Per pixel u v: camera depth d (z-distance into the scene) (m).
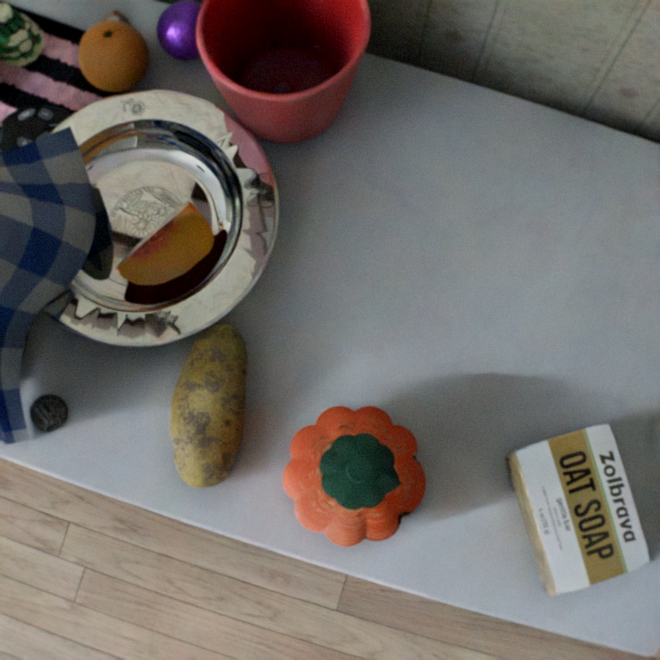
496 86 0.644
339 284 0.586
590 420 0.565
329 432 0.507
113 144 0.599
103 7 0.635
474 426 0.565
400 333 0.578
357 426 0.507
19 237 0.504
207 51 0.523
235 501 0.555
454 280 0.586
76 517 1.337
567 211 0.597
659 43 0.525
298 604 1.308
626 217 0.596
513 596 0.541
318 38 0.600
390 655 1.290
